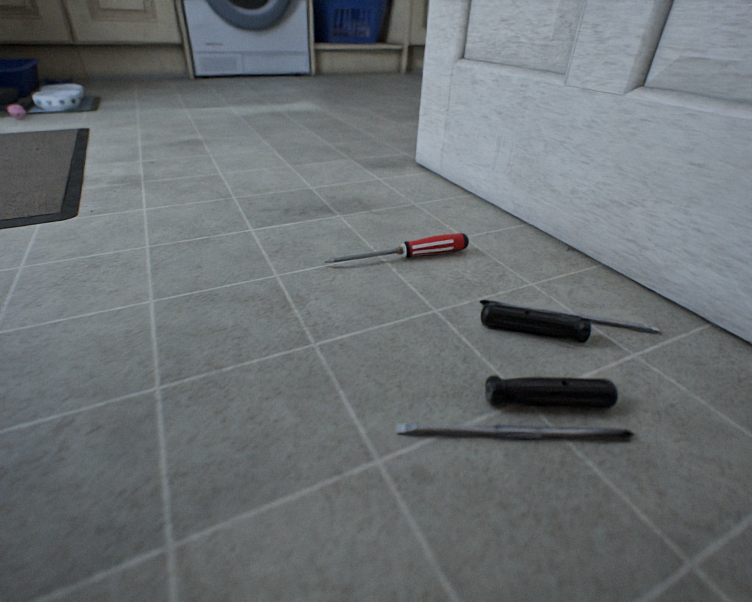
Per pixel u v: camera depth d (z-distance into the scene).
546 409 0.380
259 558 0.269
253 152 1.041
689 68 0.461
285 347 0.439
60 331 0.449
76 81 1.926
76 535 0.277
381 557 0.272
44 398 0.372
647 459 0.339
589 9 0.540
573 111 0.592
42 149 0.989
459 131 0.825
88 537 0.276
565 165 0.623
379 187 0.856
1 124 1.205
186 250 0.608
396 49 2.513
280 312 0.490
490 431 0.349
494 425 0.356
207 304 0.499
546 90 0.624
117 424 0.351
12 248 0.598
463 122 0.808
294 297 0.516
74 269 0.555
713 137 0.449
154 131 1.189
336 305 0.505
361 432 0.352
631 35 0.501
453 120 0.834
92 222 0.678
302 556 0.271
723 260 0.465
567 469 0.329
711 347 0.460
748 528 0.295
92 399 0.373
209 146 1.075
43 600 0.246
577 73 0.574
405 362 0.425
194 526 0.284
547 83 0.620
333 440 0.345
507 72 0.686
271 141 1.135
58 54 1.888
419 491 0.310
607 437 0.351
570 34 0.583
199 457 0.328
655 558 0.276
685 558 0.277
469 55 0.772
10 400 0.369
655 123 0.498
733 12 0.415
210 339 0.446
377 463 0.328
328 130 1.262
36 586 0.252
